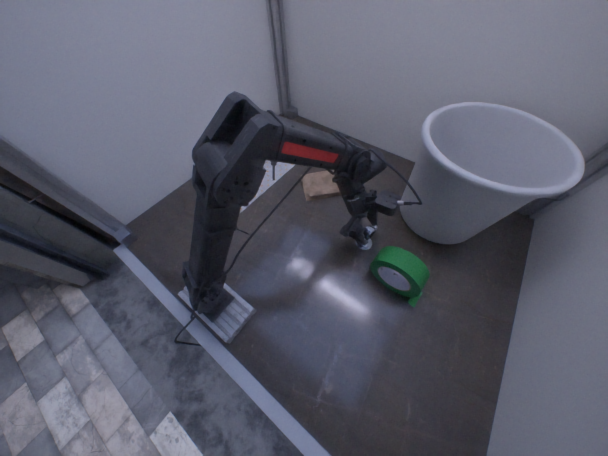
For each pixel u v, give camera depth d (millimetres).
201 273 368
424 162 496
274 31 756
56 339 1288
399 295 549
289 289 563
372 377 458
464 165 639
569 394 326
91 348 1258
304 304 542
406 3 532
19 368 1212
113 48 475
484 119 541
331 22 659
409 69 622
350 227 515
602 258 397
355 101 788
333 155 357
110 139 549
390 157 832
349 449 399
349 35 654
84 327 1321
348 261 602
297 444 407
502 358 471
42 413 1102
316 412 429
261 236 653
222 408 1097
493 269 580
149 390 1144
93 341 1278
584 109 479
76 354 1243
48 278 1277
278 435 1037
